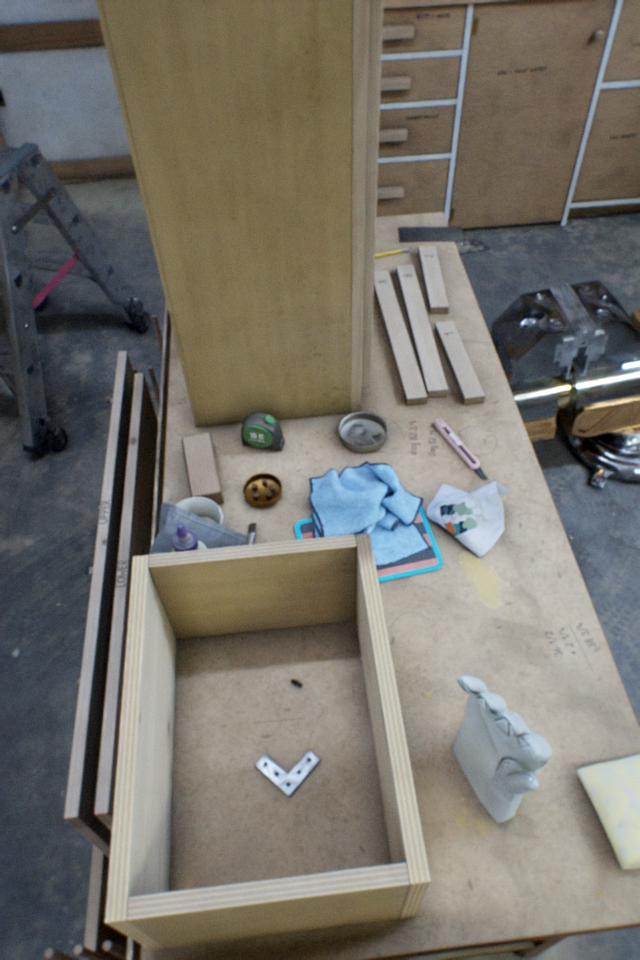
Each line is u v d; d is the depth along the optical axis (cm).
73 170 327.9
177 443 129.9
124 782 73.5
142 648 82.9
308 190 99.3
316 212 102.0
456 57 245.4
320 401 130.7
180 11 81.2
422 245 167.6
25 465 222.8
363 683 100.7
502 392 136.6
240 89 88.3
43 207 199.3
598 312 177.8
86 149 322.7
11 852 154.0
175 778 93.1
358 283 112.0
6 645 184.5
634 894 83.9
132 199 320.1
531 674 101.1
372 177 101.2
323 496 118.1
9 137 315.2
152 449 163.8
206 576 92.8
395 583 110.7
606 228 298.9
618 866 85.8
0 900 148.3
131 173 331.8
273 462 126.6
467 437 129.5
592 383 193.8
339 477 123.6
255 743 95.7
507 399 135.4
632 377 194.3
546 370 183.6
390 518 116.0
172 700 97.5
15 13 280.0
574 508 208.6
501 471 124.4
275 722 97.4
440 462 125.9
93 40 288.2
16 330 199.9
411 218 174.9
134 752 75.4
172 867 86.6
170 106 88.9
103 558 128.4
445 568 112.3
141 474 146.2
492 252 289.6
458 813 89.8
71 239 215.7
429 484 122.8
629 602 189.0
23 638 185.7
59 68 296.4
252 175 96.8
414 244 167.9
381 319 150.9
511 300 269.9
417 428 131.1
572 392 196.7
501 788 83.9
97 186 327.7
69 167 326.6
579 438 218.8
